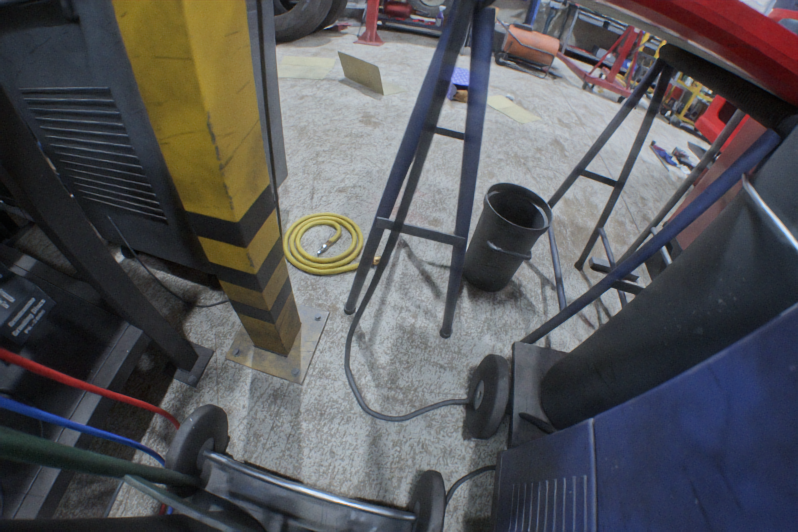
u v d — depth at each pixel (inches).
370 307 35.65
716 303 10.70
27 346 17.18
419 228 22.84
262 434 25.36
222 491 19.21
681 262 13.41
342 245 41.09
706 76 16.15
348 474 24.30
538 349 28.34
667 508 7.00
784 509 3.90
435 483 19.19
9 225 32.98
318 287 36.47
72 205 12.65
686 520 6.18
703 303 11.35
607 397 17.55
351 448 25.80
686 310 12.25
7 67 14.21
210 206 15.53
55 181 11.32
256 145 15.73
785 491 4.04
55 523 5.56
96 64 13.85
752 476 4.93
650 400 9.58
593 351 19.33
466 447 26.89
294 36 103.92
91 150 19.62
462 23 8.86
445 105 76.99
